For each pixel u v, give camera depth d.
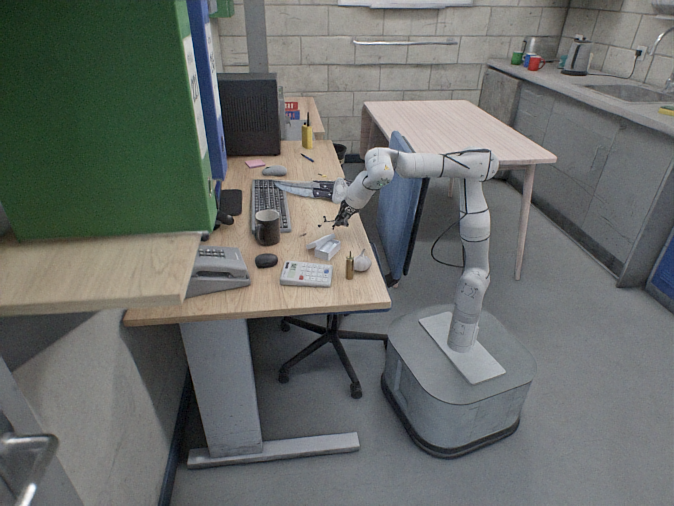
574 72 3.055
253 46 3.448
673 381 1.870
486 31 3.606
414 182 1.346
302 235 1.458
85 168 0.598
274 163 2.027
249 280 1.206
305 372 1.887
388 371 1.718
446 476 1.498
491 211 3.241
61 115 0.558
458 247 2.794
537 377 1.880
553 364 1.945
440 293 2.379
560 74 3.115
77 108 0.556
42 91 0.540
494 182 3.713
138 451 1.187
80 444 0.871
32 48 0.515
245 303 1.148
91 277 0.573
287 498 1.427
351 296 1.179
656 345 2.056
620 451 1.586
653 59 2.807
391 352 1.653
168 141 0.592
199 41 0.718
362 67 3.633
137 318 1.093
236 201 1.648
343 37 3.493
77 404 0.867
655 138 2.138
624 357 1.987
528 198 2.252
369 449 1.581
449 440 1.507
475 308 1.458
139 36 0.522
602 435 1.642
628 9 2.978
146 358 1.293
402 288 2.413
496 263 2.640
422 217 3.144
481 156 1.220
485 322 1.736
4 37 0.505
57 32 0.509
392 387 1.709
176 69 0.546
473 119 2.649
